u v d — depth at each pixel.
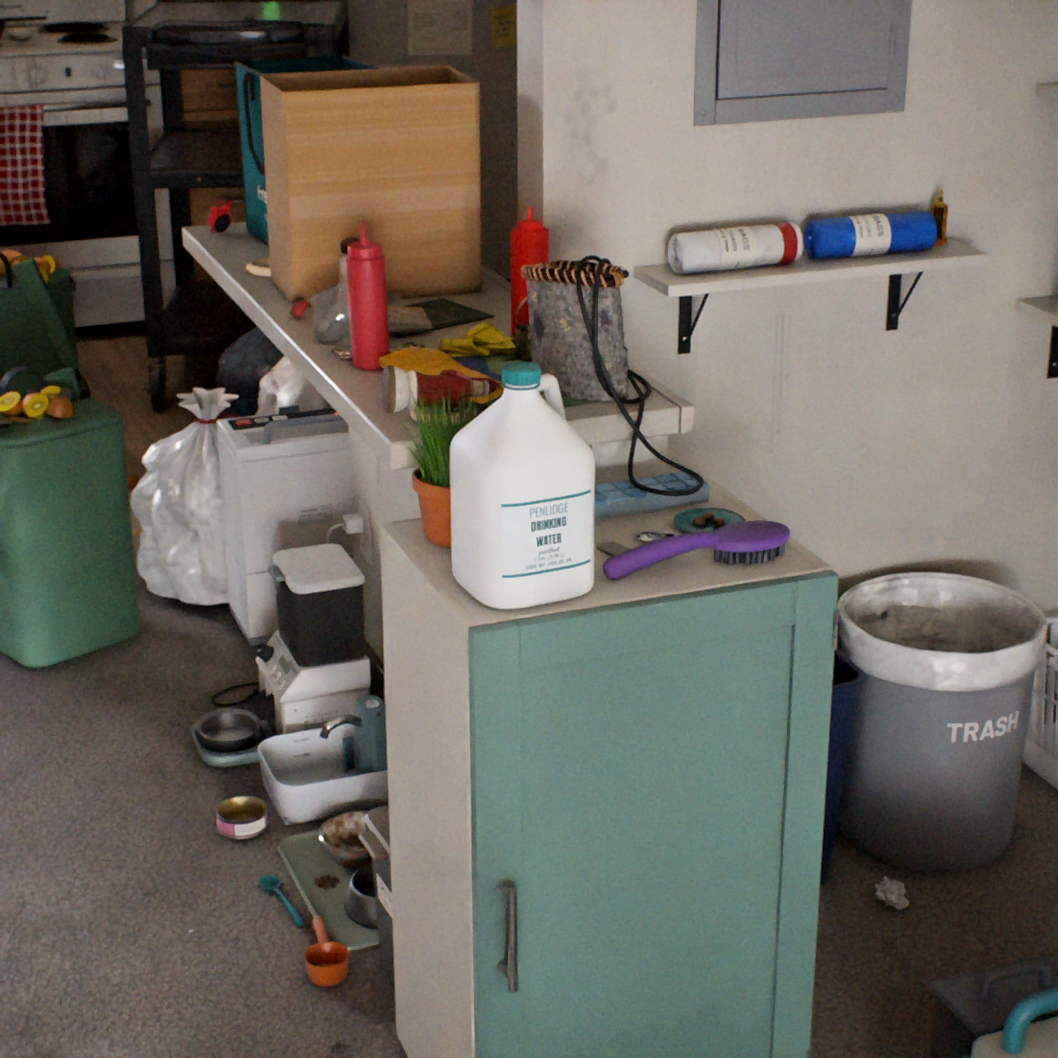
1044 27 3.097
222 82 6.020
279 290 3.085
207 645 4.004
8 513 3.769
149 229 5.315
